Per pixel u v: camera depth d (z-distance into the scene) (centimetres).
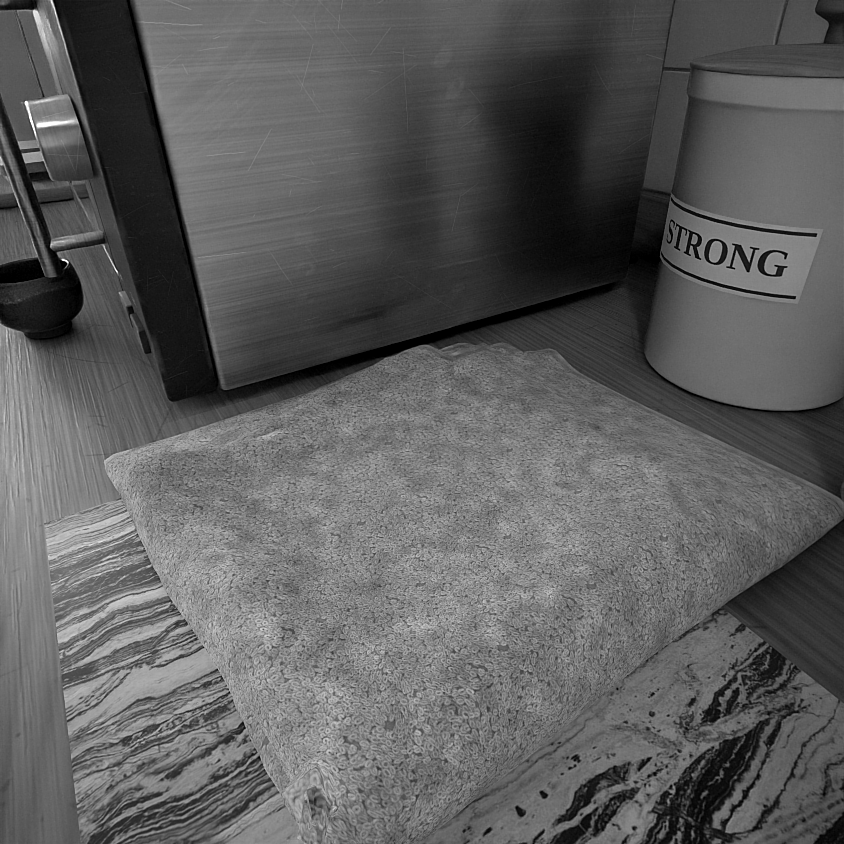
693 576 23.0
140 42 28.4
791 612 25.2
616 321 49.1
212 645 20.6
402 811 16.0
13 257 66.1
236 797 19.4
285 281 37.2
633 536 23.1
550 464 28.1
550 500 26.0
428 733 17.0
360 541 24.3
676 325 38.7
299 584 21.7
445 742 16.9
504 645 19.1
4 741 21.4
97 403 40.3
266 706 18.2
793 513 27.2
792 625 24.7
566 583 21.2
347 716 17.3
